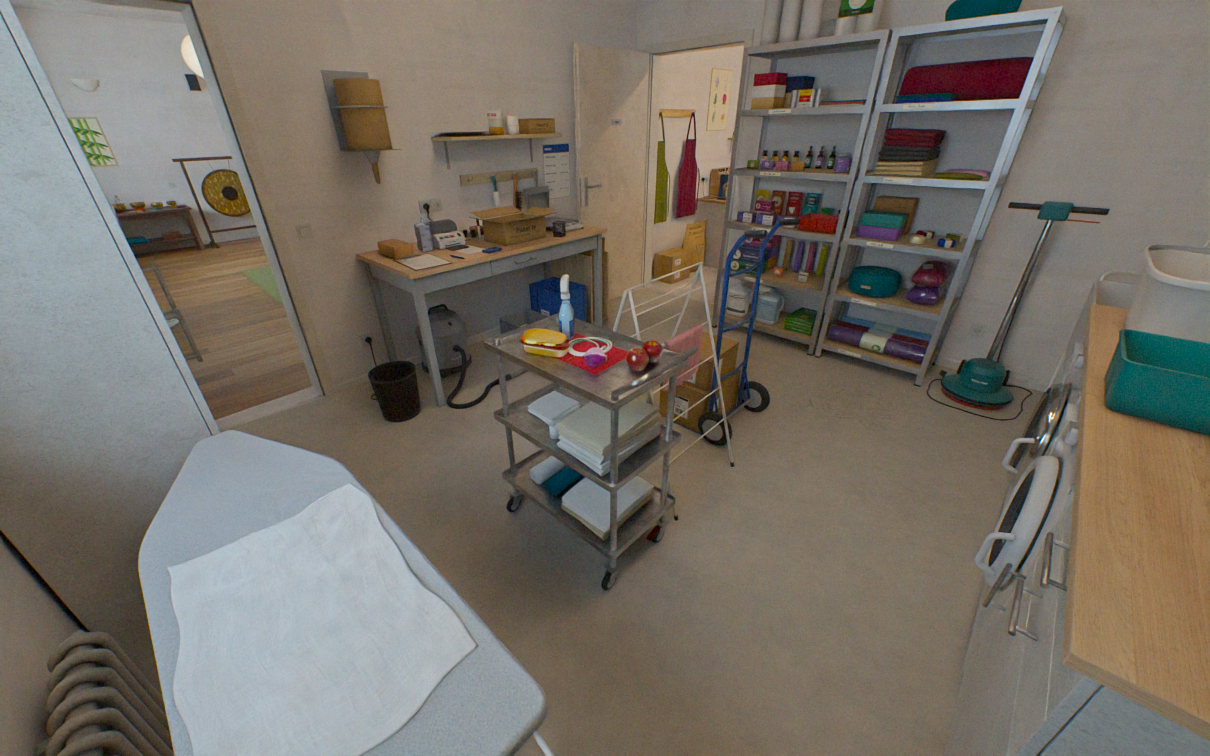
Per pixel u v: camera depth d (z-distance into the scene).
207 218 7.384
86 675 0.837
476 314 3.764
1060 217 2.475
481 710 0.621
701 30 3.646
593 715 1.393
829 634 1.597
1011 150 2.679
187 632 0.725
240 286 5.366
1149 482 0.947
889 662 1.511
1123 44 2.291
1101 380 1.312
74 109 6.080
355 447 2.595
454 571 1.856
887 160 2.855
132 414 1.111
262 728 0.606
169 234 6.847
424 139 3.027
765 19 2.977
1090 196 2.542
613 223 4.323
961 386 2.875
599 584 1.790
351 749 0.583
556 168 3.864
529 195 3.727
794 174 3.122
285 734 0.600
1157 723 0.624
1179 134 2.270
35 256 0.925
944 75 2.590
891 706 1.398
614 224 4.337
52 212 0.923
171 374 1.140
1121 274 2.564
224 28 2.202
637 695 1.439
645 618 1.663
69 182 0.926
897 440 2.549
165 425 1.164
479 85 3.175
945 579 1.778
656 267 5.175
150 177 6.782
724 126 5.410
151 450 1.160
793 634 1.600
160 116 6.657
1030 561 1.233
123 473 1.135
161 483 1.197
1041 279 2.796
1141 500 0.904
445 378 3.289
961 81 2.548
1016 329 2.959
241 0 2.213
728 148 5.635
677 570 1.838
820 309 3.317
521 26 3.255
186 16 2.201
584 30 3.635
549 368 1.577
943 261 2.930
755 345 3.666
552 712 1.402
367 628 0.725
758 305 3.743
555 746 1.325
